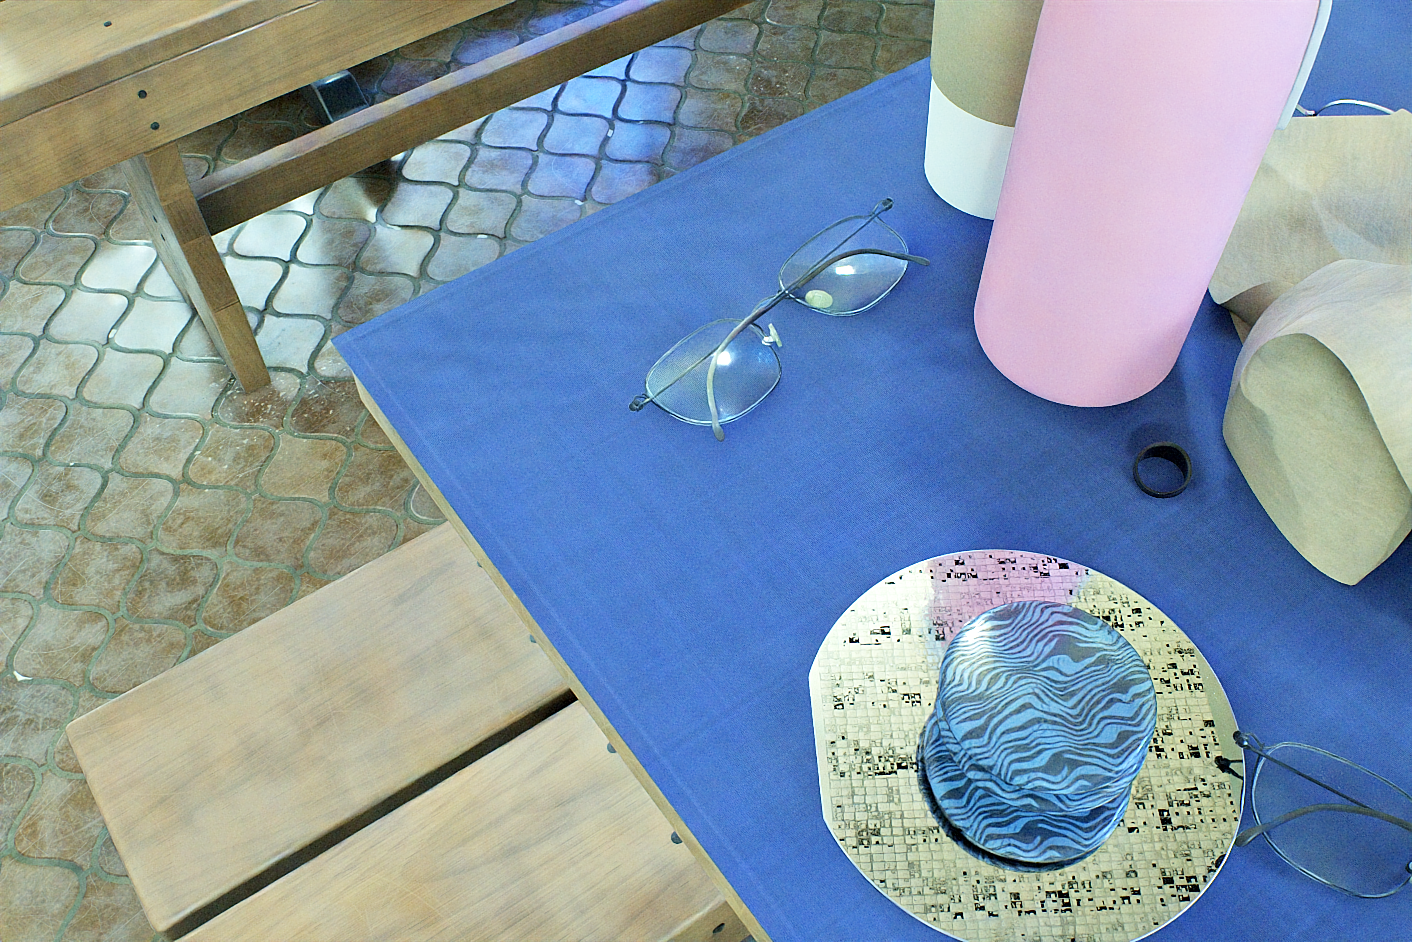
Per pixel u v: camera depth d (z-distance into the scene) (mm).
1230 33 320
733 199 502
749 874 345
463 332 461
